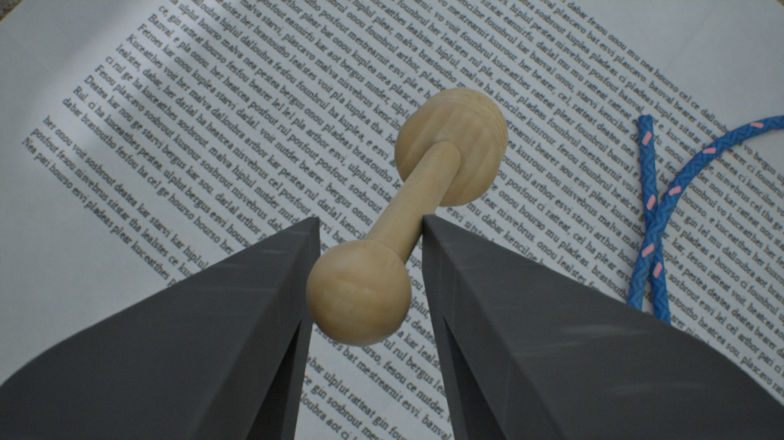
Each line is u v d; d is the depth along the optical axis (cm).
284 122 29.9
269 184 29.3
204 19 30.7
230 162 29.4
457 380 12.3
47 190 28.7
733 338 28.9
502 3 31.7
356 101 30.3
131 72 30.0
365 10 31.2
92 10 30.6
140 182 29.0
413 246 13.6
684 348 9.0
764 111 31.3
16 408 7.8
